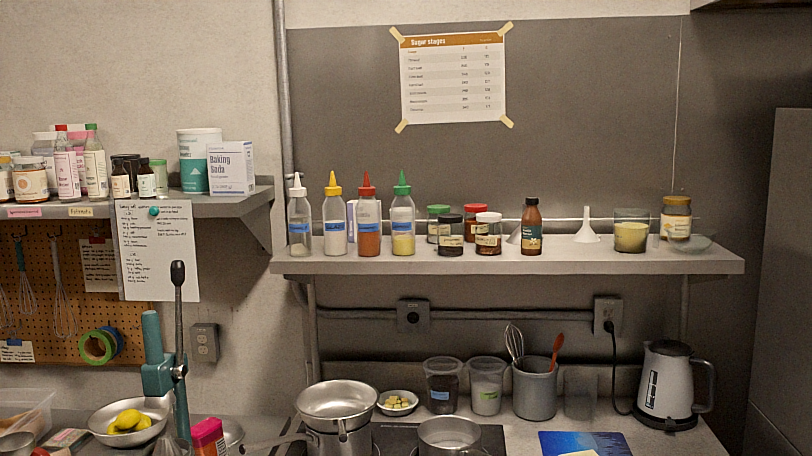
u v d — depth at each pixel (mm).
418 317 1957
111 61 1927
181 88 1924
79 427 1984
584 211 1746
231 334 2081
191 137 1784
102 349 2113
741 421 1971
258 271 2024
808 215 1432
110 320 2087
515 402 1828
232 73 1899
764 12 1718
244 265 2025
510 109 1840
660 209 1858
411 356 2033
